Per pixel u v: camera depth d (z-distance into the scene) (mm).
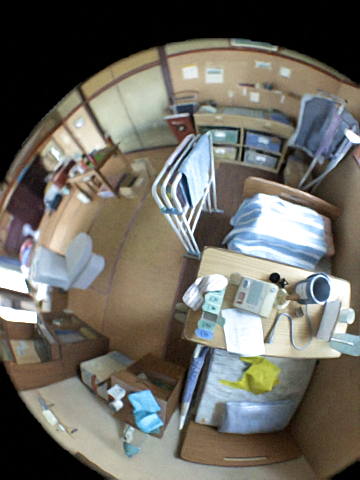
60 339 607
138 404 514
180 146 531
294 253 948
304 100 408
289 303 543
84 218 1603
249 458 366
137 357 1183
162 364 1041
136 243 1445
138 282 1351
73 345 687
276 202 900
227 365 822
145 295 1322
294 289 544
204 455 370
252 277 570
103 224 1538
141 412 491
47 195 1628
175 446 435
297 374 775
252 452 405
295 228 861
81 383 602
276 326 525
